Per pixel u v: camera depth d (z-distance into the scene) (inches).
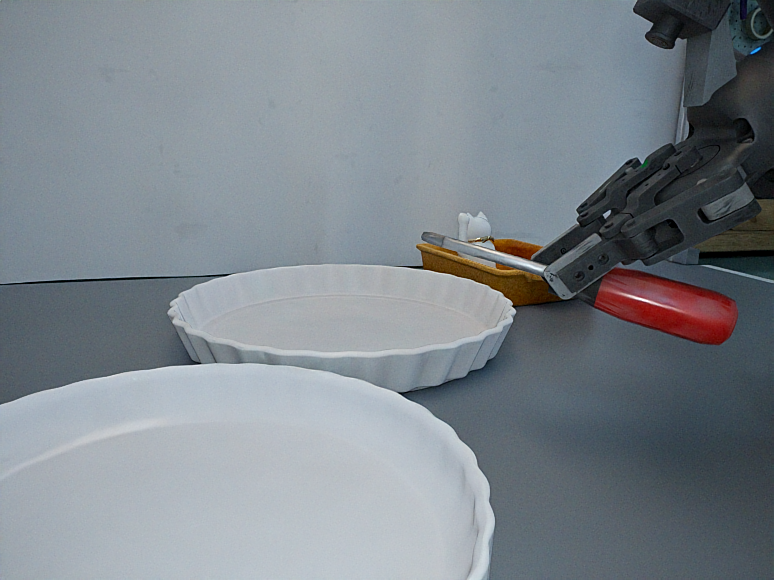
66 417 13.59
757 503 12.23
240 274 25.24
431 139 34.53
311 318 23.43
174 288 29.33
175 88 29.85
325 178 32.86
